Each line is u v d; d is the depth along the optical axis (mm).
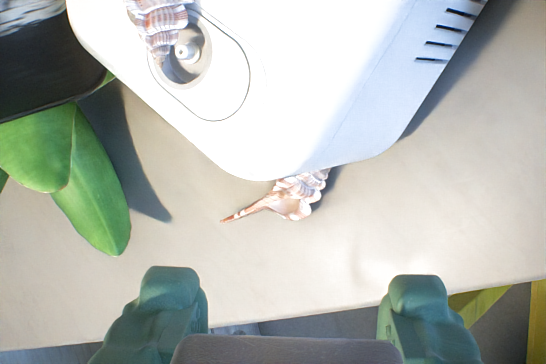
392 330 193
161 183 437
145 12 270
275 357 99
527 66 321
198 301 204
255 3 264
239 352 100
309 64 256
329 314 1440
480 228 342
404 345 179
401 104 313
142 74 295
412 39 274
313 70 256
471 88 336
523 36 320
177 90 286
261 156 271
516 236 333
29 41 332
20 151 382
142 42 292
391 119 316
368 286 375
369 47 251
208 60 277
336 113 265
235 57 270
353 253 378
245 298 416
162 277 201
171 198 434
